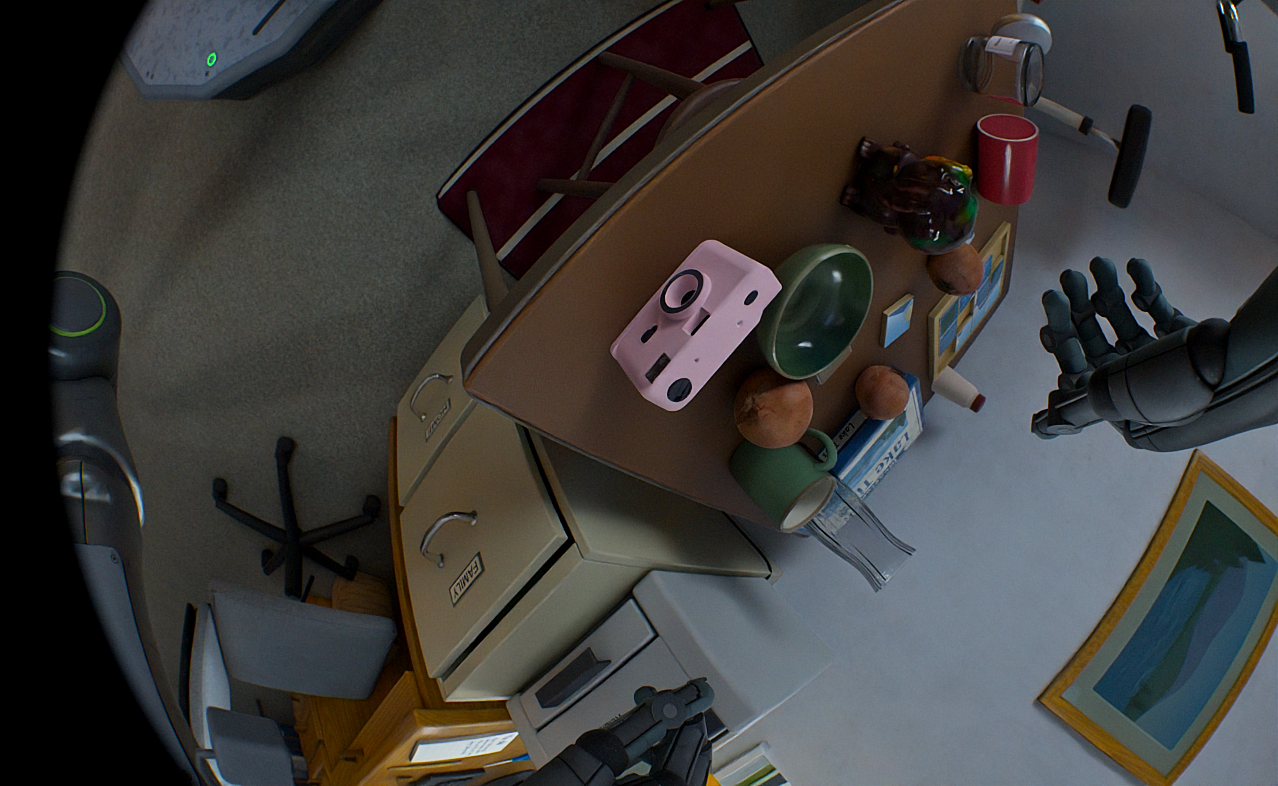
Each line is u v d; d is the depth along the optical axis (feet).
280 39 0.548
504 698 1.322
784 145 0.898
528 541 1.207
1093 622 1.659
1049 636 1.758
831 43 0.816
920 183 0.888
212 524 1.262
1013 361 2.742
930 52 1.007
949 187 0.874
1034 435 2.430
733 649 1.285
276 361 1.619
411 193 1.931
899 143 0.991
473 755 1.227
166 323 0.753
